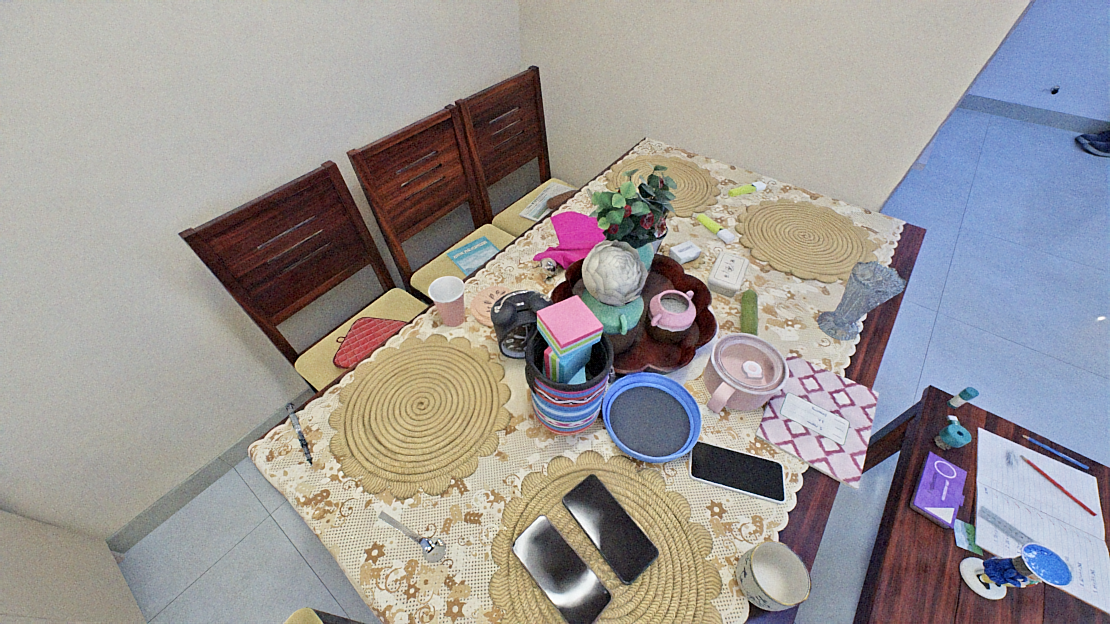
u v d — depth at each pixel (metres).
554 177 1.985
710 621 0.600
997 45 0.917
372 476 0.745
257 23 0.996
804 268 1.064
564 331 0.650
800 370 0.870
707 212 1.236
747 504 0.710
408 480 0.738
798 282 1.045
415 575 0.651
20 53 0.759
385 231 1.376
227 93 1.014
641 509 0.700
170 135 0.969
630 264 0.784
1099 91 2.839
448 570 0.655
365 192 1.290
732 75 1.265
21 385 0.974
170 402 1.256
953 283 2.069
